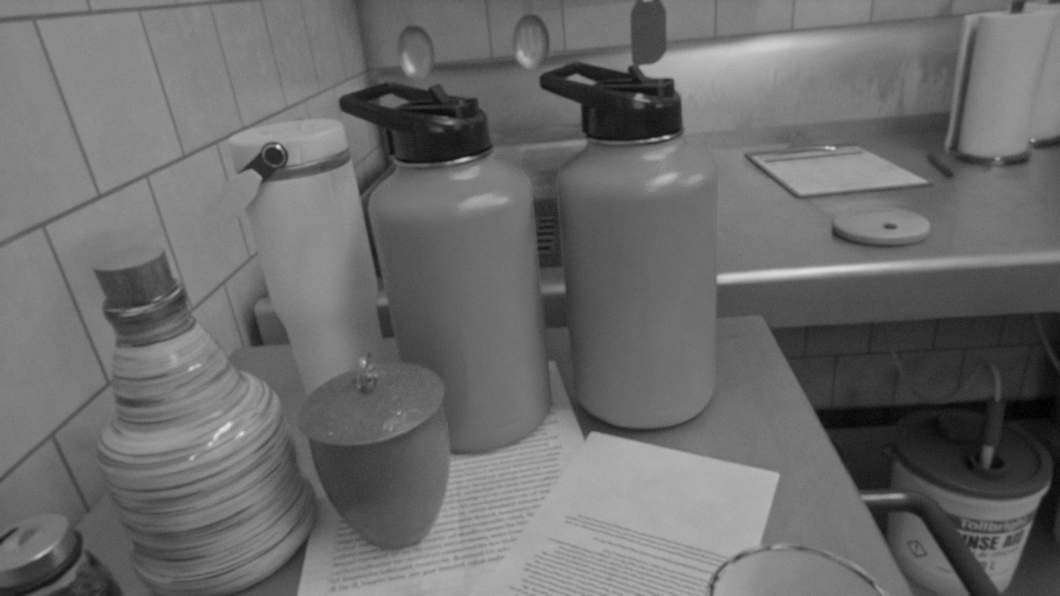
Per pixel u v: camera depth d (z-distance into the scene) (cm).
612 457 53.6
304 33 115.1
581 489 50.5
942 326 168.8
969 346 170.8
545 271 97.0
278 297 57.2
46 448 56.3
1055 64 124.1
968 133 124.2
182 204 77.4
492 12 143.0
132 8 70.8
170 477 40.2
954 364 173.1
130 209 68.5
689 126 148.0
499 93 146.9
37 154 57.3
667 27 142.7
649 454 53.5
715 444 53.9
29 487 54.4
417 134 47.0
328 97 124.1
